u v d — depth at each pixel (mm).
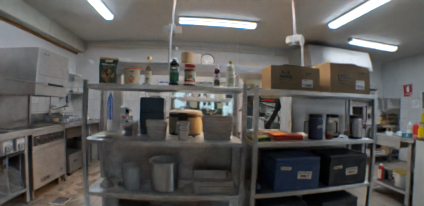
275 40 3772
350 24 2687
